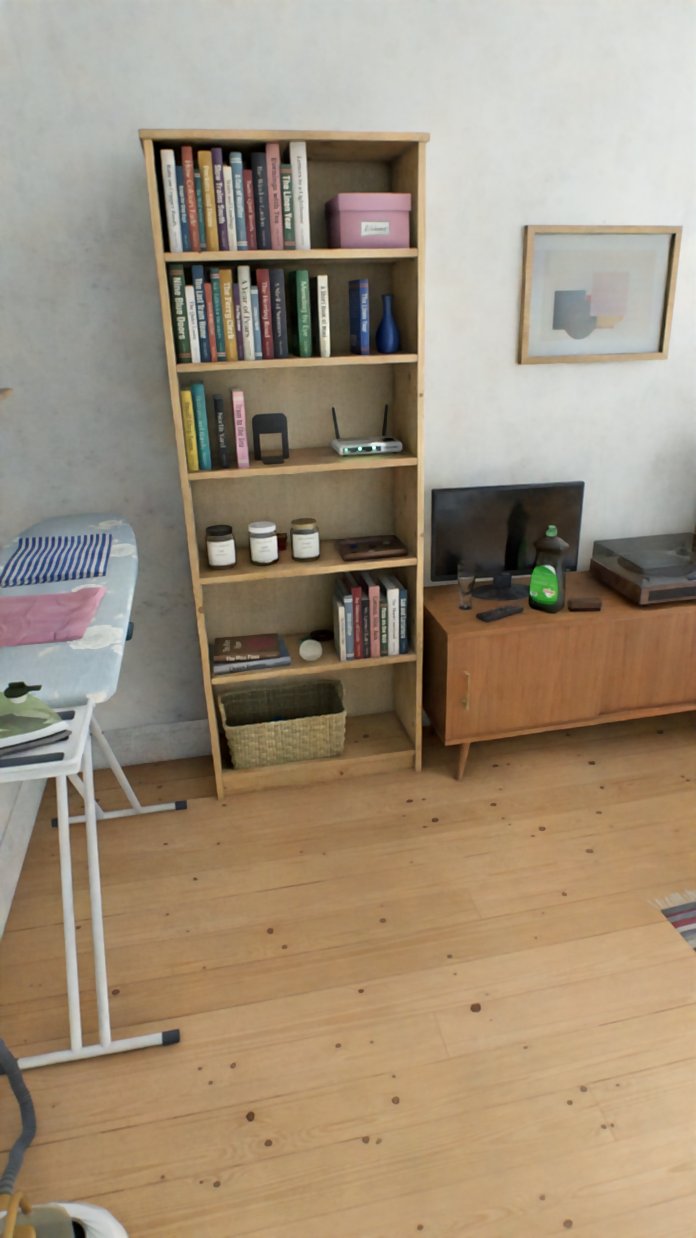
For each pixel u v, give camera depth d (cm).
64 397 213.9
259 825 228.6
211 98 193.9
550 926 188.2
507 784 244.7
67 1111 146.5
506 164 214.8
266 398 222.8
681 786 240.7
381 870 208.9
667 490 266.0
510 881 203.5
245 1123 143.8
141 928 191.1
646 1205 128.0
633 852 212.6
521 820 227.4
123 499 228.1
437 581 244.1
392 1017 165.1
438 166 211.3
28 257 198.9
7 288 200.6
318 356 202.2
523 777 248.0
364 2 192.7
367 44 196.5
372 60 198.1
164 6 184.3
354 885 203.7
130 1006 169.3
